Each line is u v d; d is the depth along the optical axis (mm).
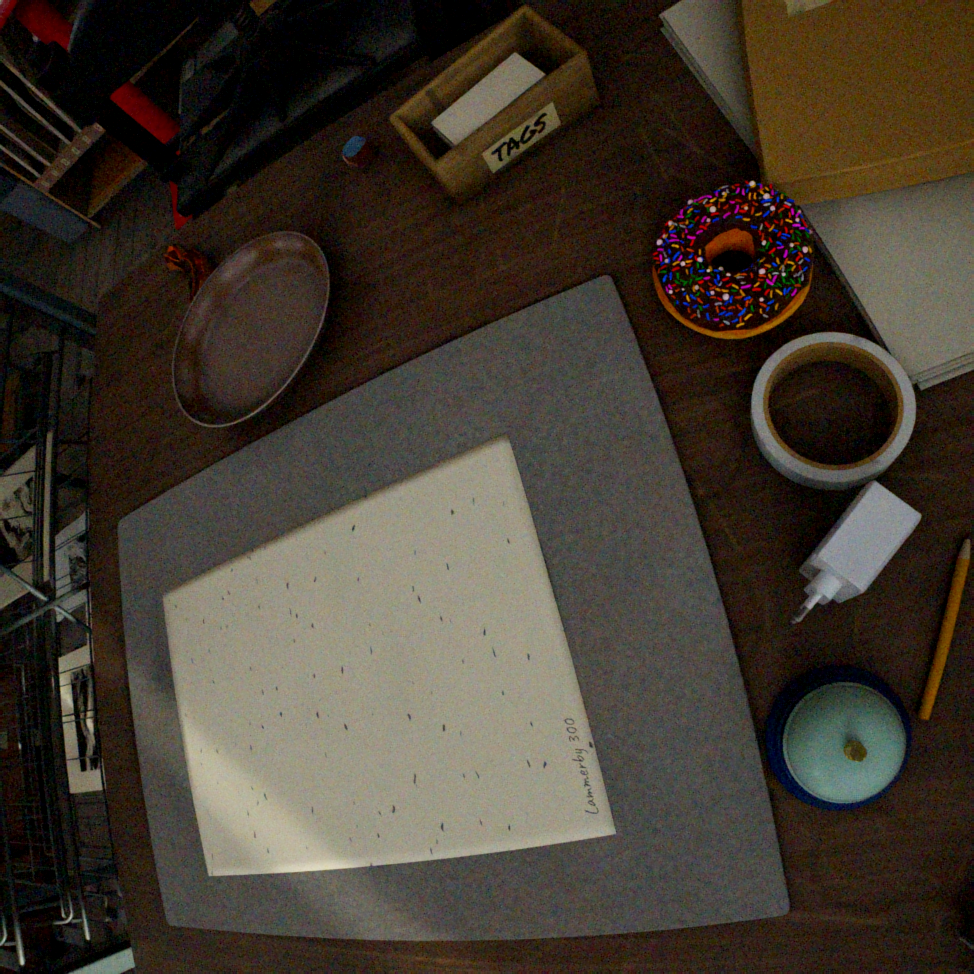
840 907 288
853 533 252
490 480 407
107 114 704
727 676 327
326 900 438
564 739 367
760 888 305
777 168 306
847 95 289
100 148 2480
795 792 303
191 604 534
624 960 340
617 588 362
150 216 2299
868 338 307
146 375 624
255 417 529
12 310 683
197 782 512
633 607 356
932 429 288
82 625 694
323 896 439
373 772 428
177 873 518
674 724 339
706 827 323
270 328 527
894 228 296
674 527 349
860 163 284
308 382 503
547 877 363
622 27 397
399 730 421
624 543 362
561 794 365
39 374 2482
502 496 402
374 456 455
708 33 357
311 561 472
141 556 580
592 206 397
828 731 268
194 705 521
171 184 2236
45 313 722
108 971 588
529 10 382
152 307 639
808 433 322
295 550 481
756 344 339
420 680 417
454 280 445
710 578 337
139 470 607
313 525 475
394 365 463
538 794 371
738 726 322
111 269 2391
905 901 273
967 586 275
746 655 329
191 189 753
